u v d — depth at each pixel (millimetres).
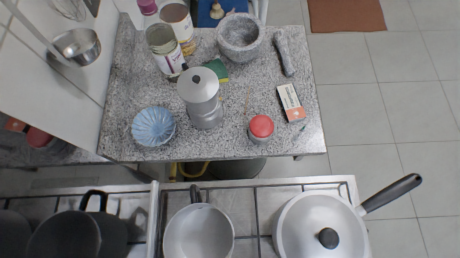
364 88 1699
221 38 631
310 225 469
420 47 1832
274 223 545
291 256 460
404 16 1942
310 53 1803
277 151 620
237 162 1119
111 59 634
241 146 624
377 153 1531
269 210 621
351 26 1890
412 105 1655
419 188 1455
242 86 688
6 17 341
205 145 624
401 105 1654
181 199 628
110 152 566
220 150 620
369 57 1796
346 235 465
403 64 1776
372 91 1691
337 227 468
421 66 1771
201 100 494
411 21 1924
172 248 489
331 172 1485
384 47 1829
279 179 649
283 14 1937
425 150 1541
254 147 624
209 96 498
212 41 744
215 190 637
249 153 618
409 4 1990
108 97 593
